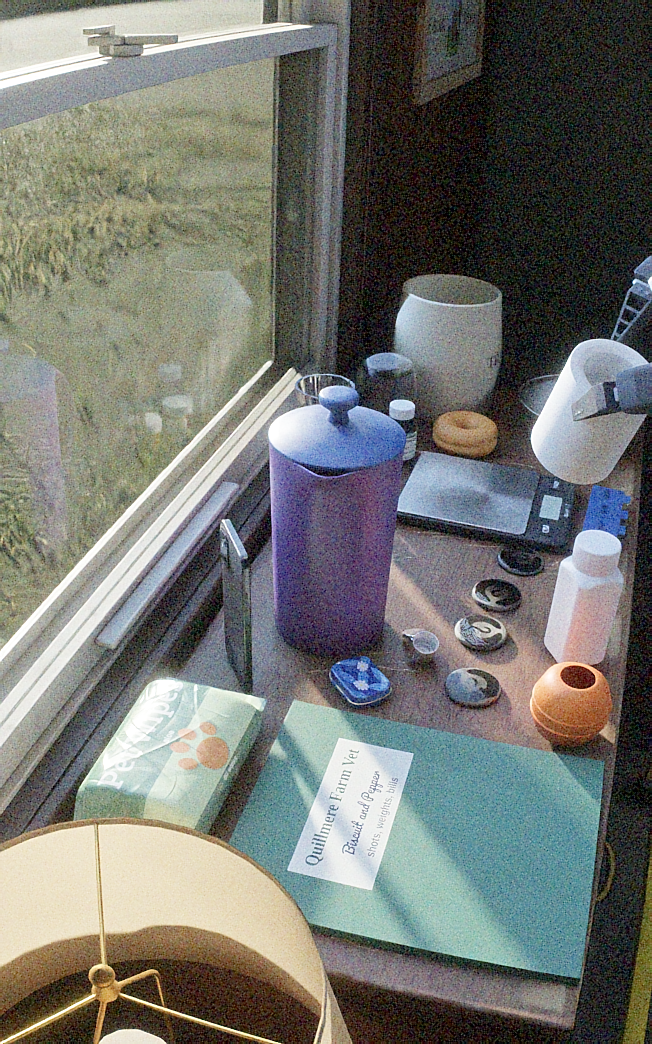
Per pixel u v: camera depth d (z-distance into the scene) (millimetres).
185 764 775
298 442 877
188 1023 833
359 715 903
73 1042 904
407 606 1065
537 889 736
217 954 709
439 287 1463
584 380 744
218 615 1040
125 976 815
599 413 697
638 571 2401
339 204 1344
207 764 782
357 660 959
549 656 1000
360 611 962
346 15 1185
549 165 2308
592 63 2130
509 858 763
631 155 2227
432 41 1534
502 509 1206
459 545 1169
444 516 1188
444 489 1242
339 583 932
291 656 988
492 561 1143
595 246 2386
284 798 813
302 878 742
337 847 769
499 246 2468
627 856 1768
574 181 2311
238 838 774
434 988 669
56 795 782
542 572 1128
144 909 656
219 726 817
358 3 1189
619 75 2125
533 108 2240
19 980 662
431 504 1210
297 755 857
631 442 1420
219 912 638
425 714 922
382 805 810
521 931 701
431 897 729
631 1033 1235
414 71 1474
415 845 774
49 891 599
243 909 613
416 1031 718
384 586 975
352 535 902
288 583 955
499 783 834
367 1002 711
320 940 704
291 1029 777
